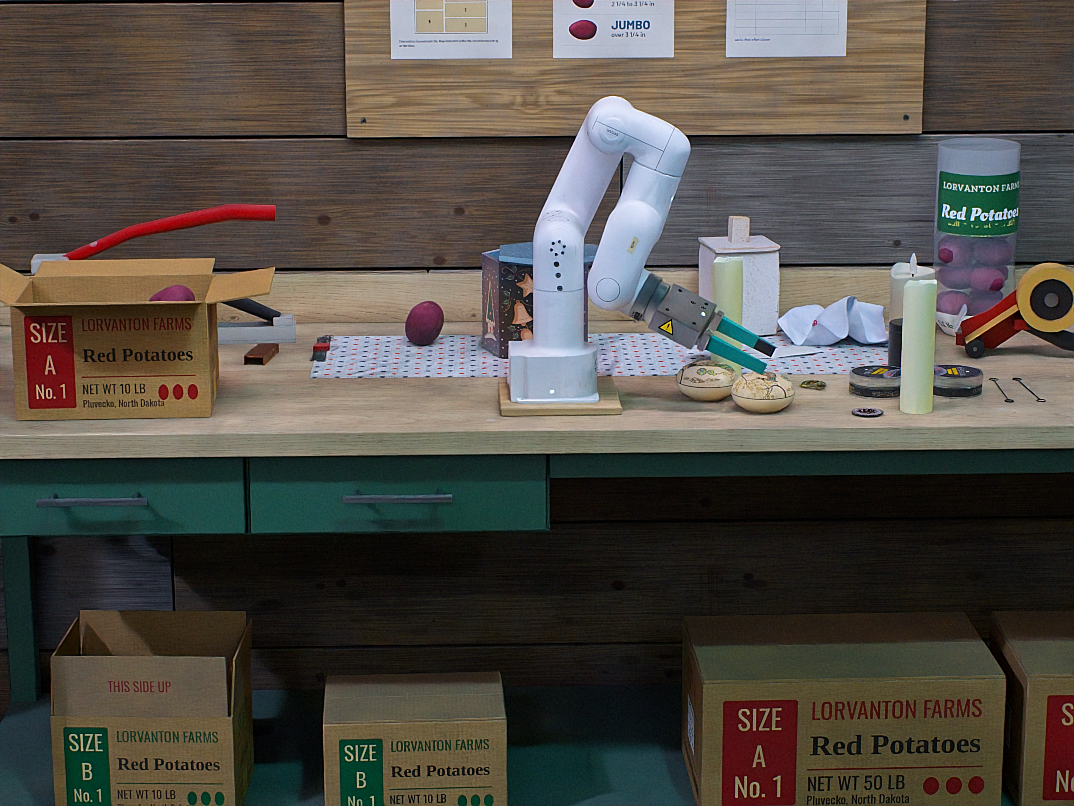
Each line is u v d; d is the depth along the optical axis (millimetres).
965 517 4679
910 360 3838
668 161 3805
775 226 4518
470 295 4510
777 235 4523
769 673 4047
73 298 4005
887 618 4313
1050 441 3793
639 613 4693
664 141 3799
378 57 4406
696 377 3919
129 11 4393
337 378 4097
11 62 4410
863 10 4410
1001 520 4668
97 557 4639
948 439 3788
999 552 4683
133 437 3752
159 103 4435
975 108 4478
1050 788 4085
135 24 4399
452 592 4673
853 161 4493
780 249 4529
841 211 4515
